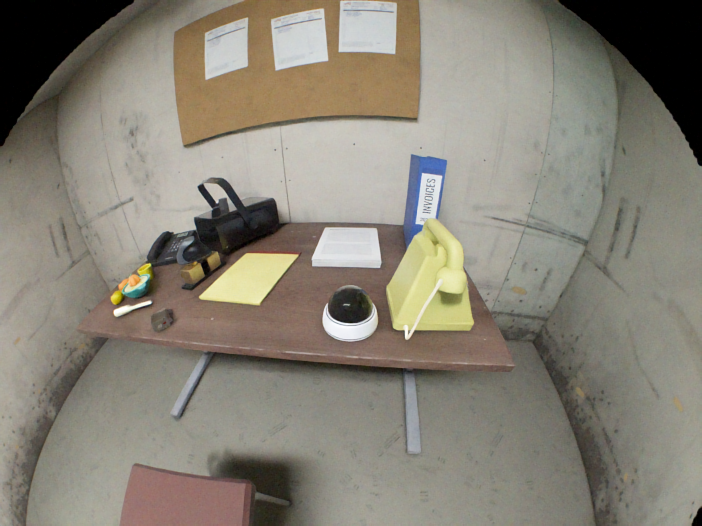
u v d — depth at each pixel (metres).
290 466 0.926
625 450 0.515
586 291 0.908
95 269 1.297
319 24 0.390
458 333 0.473
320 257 0.679
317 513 0.785
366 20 0.369
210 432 1.020
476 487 0.819
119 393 1.132
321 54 0.499
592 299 0.864
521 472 0.830
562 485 0.729
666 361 0.364
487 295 1.234
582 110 0.393
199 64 0.464
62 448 0.745
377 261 0.665
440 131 0.704
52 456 0.669
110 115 0.519
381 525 0.747
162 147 0.758
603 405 0.732
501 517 0.703
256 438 1.015
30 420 0.610
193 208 1.022
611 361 0.716
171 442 0.956
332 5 0.312
